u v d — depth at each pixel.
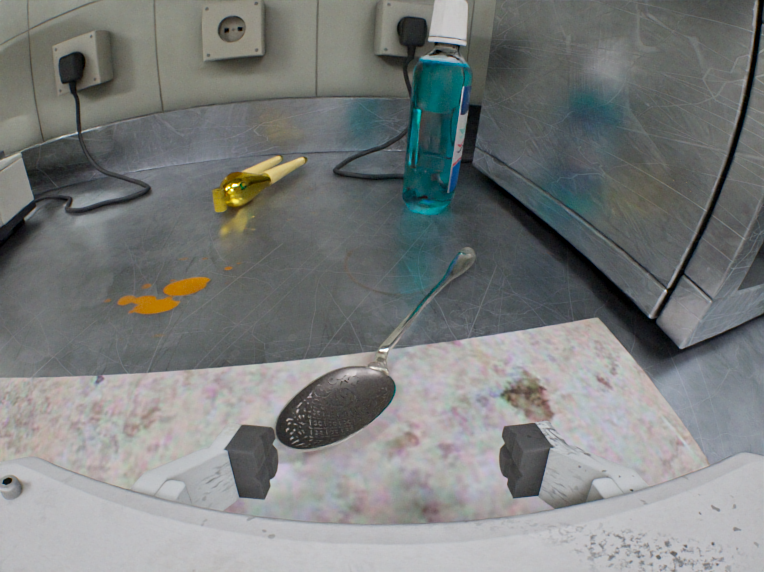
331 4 0.408
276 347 0.203
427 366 0.195
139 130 0.430
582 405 0.175
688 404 0.175
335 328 0.219
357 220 0.341
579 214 0.291
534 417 0.170
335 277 0.263
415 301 0.246
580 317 0.242
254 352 0.198
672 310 0.202
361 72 0.486
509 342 0.214
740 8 0.086
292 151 0.521
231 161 0.491
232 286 0.247
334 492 0.135
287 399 0.172
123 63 0.374
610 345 0.215
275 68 0.453
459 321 0.231
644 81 0.187
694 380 0.191
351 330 0.219
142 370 0.178
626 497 0.052
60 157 0.404
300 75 0.469
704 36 0.123
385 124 0.527
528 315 0.240
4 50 0.256
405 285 0.260
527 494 0.088
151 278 0.248
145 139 0.442
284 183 0.416
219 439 0.091
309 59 0.456
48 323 0.196
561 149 0.299
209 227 0.318
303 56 0.451
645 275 0.225
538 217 0.384
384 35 0.415
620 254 0.248
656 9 0.149
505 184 0.406
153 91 0.419
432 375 0.190
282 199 0.375
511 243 0.325
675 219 0.191
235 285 0.248
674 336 0.201
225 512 0.054
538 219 0.379
